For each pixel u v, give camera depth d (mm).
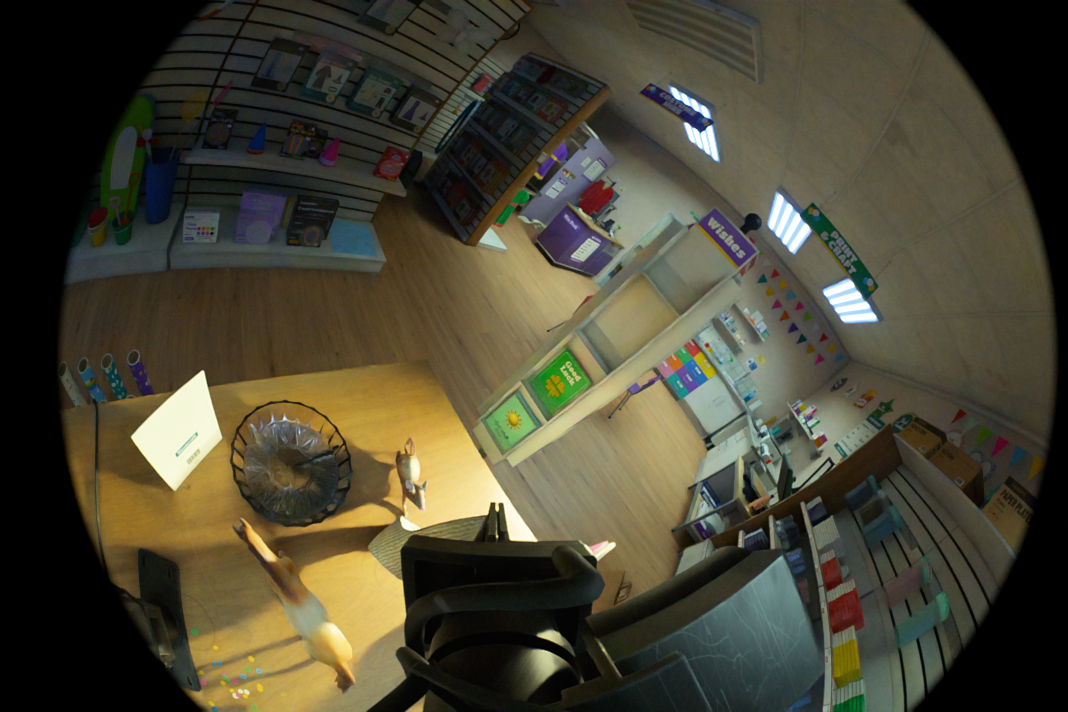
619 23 1733
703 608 55
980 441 522
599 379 867
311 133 1030
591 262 5428
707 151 3210
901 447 1216
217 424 240
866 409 2332
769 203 3012
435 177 3491
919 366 1567
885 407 1981
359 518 371
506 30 1238
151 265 536
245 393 328
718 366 4507
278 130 960
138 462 111
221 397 288
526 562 133
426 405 608
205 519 179
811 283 3587
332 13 549
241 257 1082
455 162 3278
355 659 213
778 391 4427
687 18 1064
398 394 573
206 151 564
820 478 1683
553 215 6058
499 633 79
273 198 1096
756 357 4602
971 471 431
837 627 623
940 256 754
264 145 878
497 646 72
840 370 3783
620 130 5328
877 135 713
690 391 4720
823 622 692
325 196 1604
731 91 1668
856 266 1576
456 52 1249
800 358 4181
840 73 599
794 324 4182
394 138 1596
